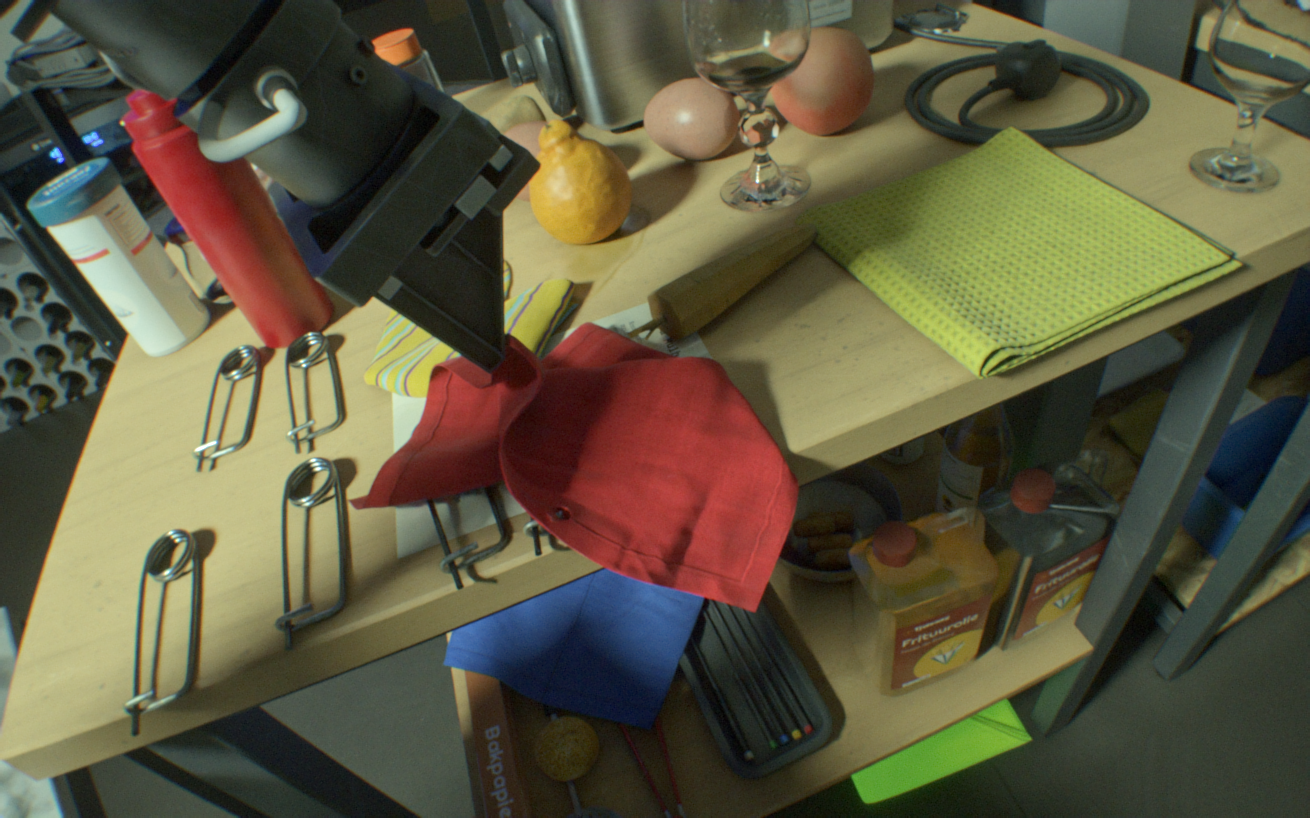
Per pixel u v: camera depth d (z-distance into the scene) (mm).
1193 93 500
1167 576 1006
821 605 919
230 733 381
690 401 330
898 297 380
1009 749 1013
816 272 423
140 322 482
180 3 177
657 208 513
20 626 426
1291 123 571
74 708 297
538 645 933
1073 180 430
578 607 959
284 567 325
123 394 480
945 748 1009
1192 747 952
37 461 2026
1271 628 1040
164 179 384
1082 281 364
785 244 416
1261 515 751
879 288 391
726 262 400
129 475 412
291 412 410
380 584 319
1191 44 626
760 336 391
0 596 1633
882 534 673
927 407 344
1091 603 782
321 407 421
